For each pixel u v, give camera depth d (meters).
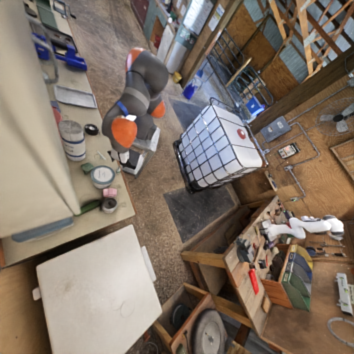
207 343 1.122
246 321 1.195
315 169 2.172
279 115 2.375
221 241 2.118
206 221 2.411
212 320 1.190
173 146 2.651
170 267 1.728
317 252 1.548
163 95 3.268
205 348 1.093
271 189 2.660
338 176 1.999
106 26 3.051
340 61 1.769
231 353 1.158
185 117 3.450
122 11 3.790
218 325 1.206
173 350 1.011
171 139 2.773
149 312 0.776
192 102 4.036
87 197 0.819
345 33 4.451
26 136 0.102
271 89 8.006
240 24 7.230
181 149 2.503
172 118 3.097
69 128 0.656
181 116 3.357
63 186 0.200
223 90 6.595
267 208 2.117
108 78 2.434
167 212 2.027
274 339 1.023
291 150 2.291
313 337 0.942
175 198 2.217
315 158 2.145
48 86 0.952
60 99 0.962
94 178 0.770
